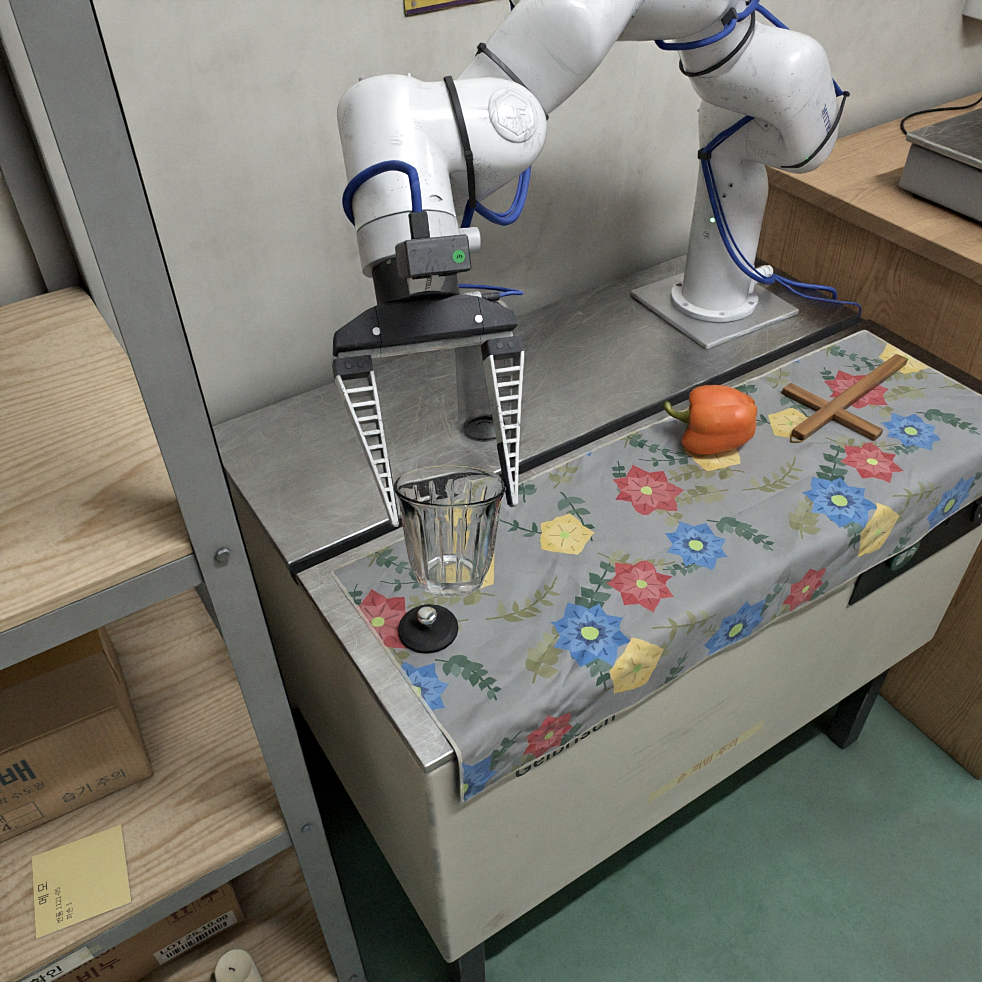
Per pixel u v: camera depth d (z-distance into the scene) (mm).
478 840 949
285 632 1193
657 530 1013
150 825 981
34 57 455
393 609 936
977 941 1405
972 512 1193
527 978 1377
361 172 641
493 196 1241
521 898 1110
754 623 1004
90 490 734
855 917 1435
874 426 1124
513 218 803
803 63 996
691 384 1214
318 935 1312
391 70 1060
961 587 1473
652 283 1393
